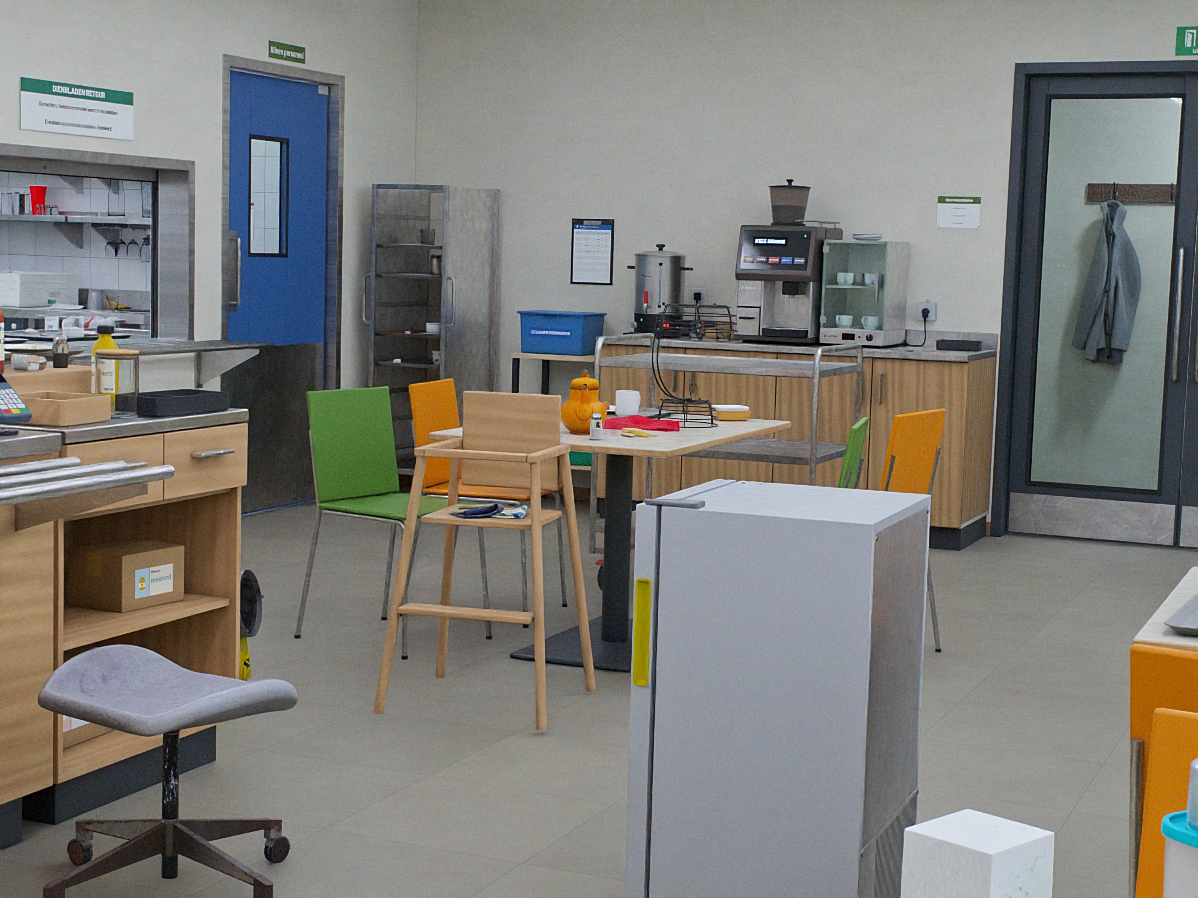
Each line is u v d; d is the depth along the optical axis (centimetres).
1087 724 551.1
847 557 340.0
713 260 964.7
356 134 970.5
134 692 382.7
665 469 917.8
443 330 954.2
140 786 457.4
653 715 358.5
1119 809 466.5
